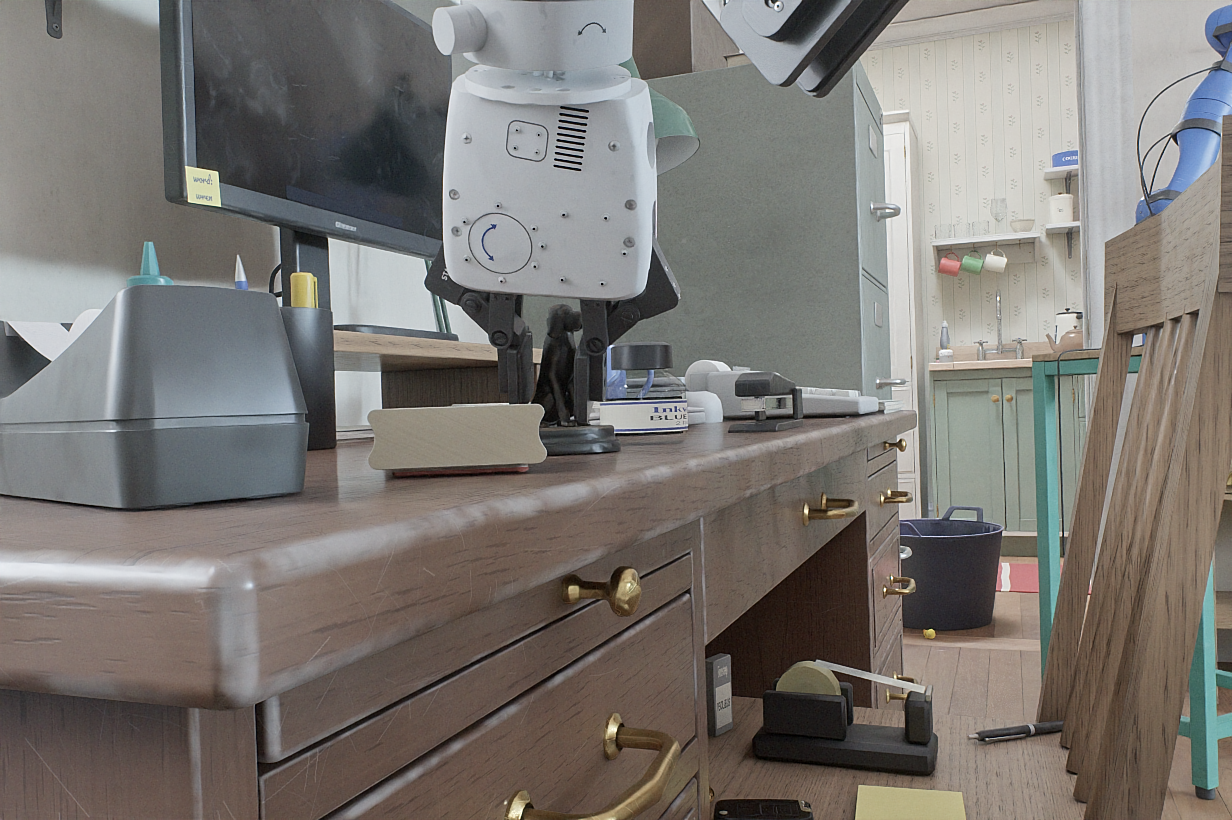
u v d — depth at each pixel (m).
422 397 1.293
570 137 0.446
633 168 0.453
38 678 0.202
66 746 0.226
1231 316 0.523
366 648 0.222
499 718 0.340
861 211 1.638
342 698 0.257
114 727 0.221
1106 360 0.928
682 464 0.444
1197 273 0.690
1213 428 0.528
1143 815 0.547
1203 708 1.851
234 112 0.908
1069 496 4.512
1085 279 2.924
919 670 2.786
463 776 0.316
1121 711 0.687
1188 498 0.533
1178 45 2.791
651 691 0.481
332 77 1.042
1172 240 0.776
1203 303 0.547
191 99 0.861
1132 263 0.886
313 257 1.081
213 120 0.884
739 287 1.683
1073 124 4.992
